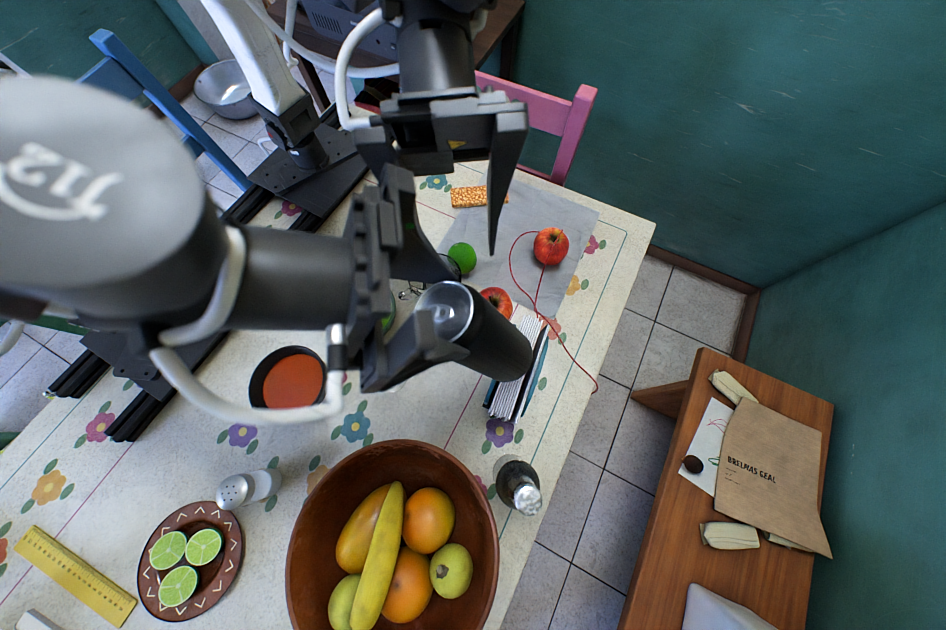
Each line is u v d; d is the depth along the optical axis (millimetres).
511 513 489
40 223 79
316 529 437
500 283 622
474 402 546
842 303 969
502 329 304
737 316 1390
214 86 1828
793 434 805
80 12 1429
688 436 810
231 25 394
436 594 438
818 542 697
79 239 82
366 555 419
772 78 782
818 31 685
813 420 821
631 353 1337
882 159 815
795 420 821
